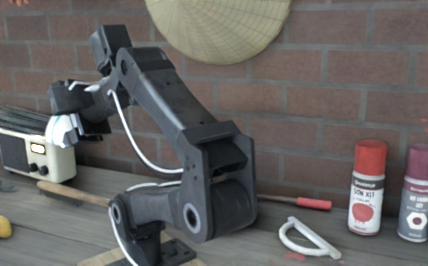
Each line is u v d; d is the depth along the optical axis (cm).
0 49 136.6
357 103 94.6
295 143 103.3
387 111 92.4
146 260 66.8
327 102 97.3
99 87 66.1
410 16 85.7
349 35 91.5
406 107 90.6
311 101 98.8
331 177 101.8
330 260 77.9
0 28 134.1
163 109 51.2
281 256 79.4
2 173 125.1
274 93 102.1
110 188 112.9
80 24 120.6
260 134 106.5
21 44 132.2
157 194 60.4
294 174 105.6
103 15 116.5
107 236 87.6
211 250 81.8
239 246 83.1
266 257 79.2
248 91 104.7
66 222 93.9
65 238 87.7
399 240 84.8
